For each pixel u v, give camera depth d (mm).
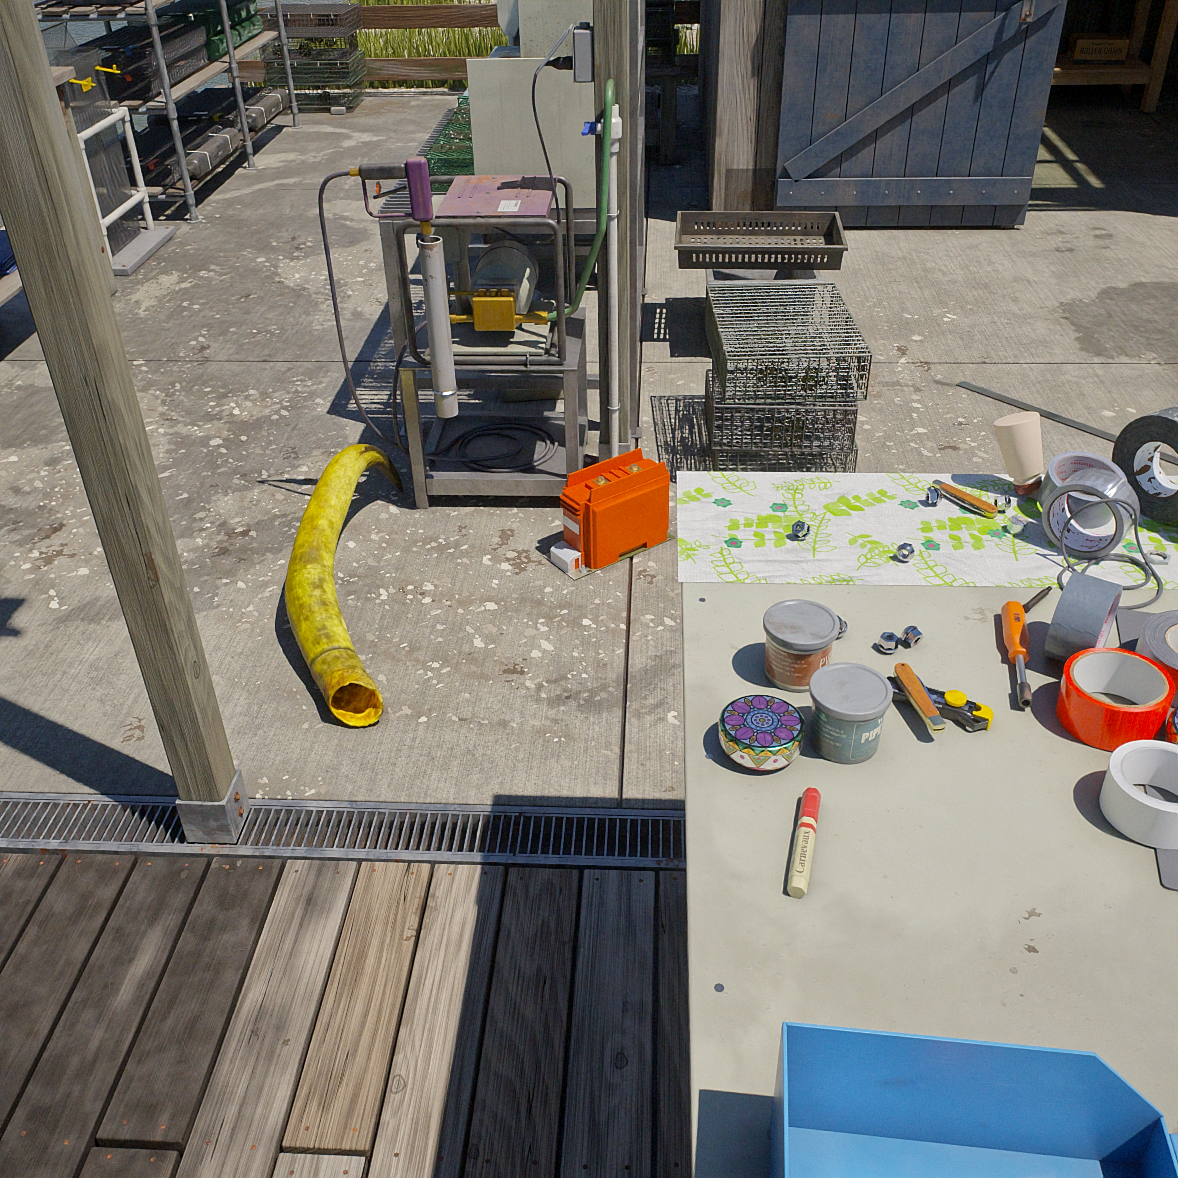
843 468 3487
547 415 3605
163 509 1945
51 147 1571
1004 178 5137
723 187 5304
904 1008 968
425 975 2026
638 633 2831
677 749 2486
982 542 1553
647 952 2055
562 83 3112
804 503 1648
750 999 978
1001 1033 946
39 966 2061
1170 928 1028
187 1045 1923
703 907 1060
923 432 3667
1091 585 1289
